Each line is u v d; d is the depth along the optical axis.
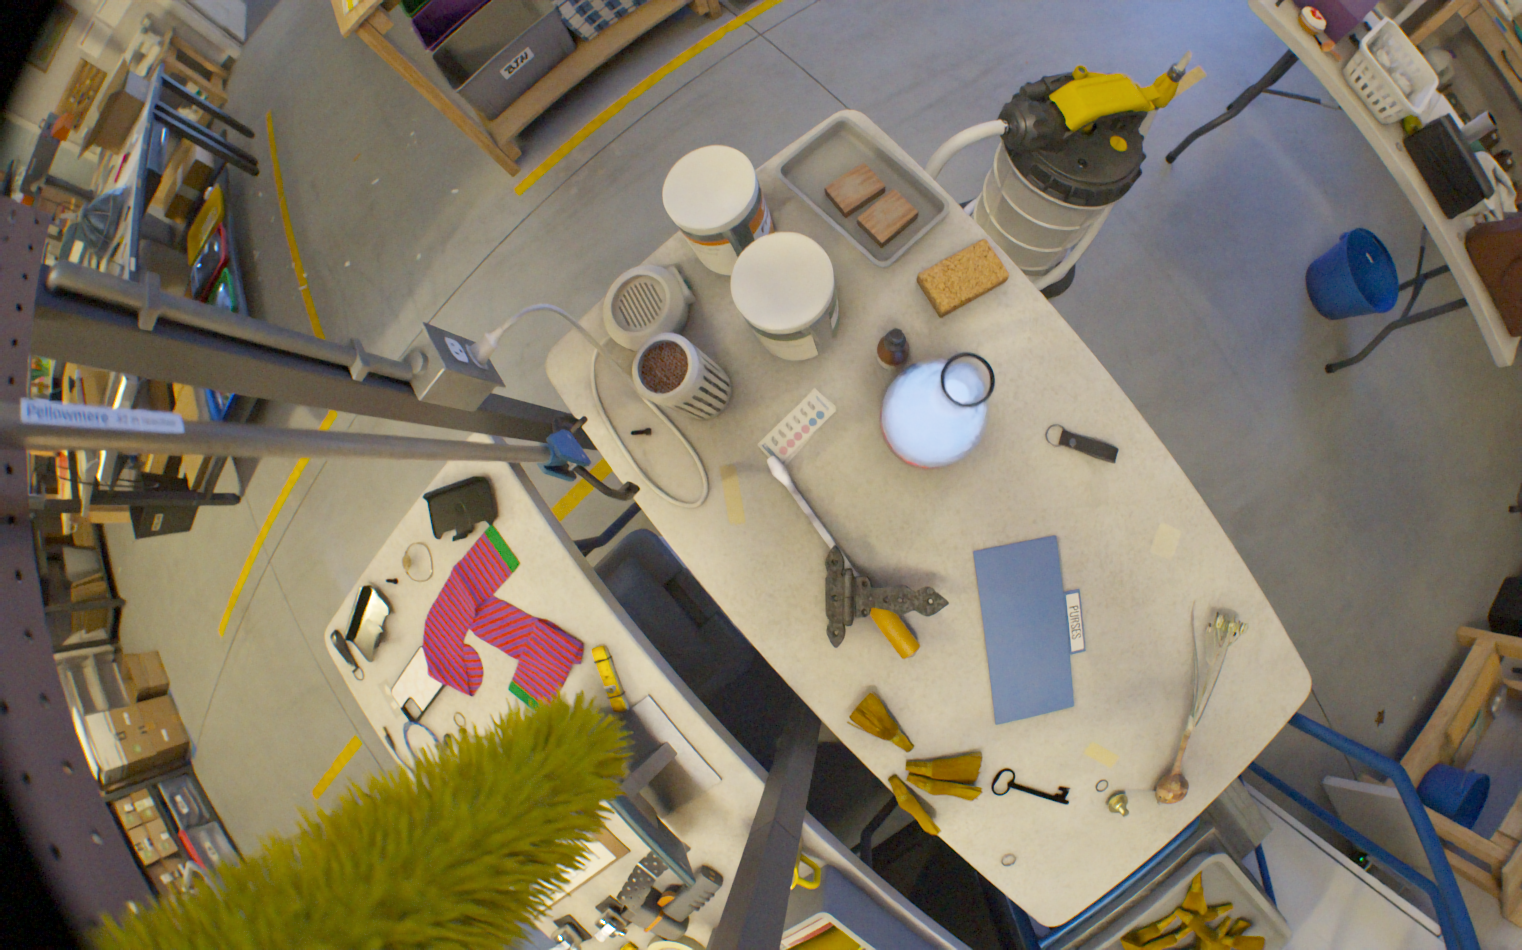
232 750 1.452
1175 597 0.758
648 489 0.770
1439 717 1.270
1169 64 1.578
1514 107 1.071
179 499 1.151
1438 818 0.968
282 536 1.512
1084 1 1.593
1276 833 1.004
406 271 1.555
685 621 1.169
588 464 0.593
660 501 0.769
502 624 0.756
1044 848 0.738
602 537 1.192
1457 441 1.501
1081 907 0.730
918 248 0.786
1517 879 0.532
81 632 1.098
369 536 1.508
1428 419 1.506
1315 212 1.548
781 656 0.758
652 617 1.168
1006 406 0.773
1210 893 0.713
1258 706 0.746
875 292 0.782
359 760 1.462
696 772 0.743
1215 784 0.740
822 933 0.698
